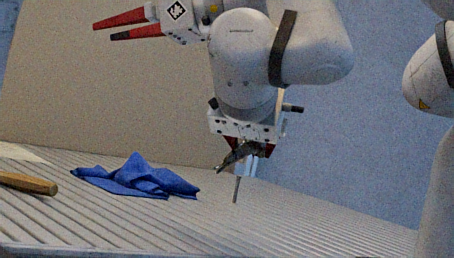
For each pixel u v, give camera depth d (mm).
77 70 2006
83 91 2024
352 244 1377
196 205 1467
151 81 2136
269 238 1255
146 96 2134
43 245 795
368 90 2796
